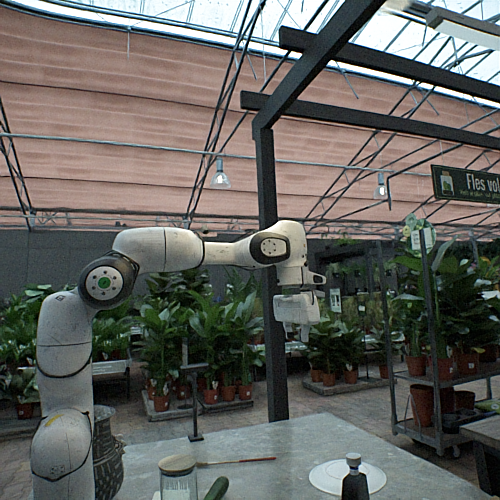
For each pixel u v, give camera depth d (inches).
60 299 29.40
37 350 28.85
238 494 43.83
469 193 123.06
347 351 209.88
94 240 384.81
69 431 25.87
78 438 25.98
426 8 133.67
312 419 70.29
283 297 39.30
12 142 285.23
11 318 231.26
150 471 50.74
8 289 349.77
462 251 508.02
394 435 126.81
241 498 42.85
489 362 137.89
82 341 29.60
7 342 196.23
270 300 89.73
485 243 468.43
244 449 57.69
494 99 96.25
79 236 380.21
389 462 50.03
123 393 220.96
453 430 114.18
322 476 45.66
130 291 30.42
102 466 40.29
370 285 372.48
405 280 335.71
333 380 203.44
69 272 371.88
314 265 475.22
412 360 126.44
